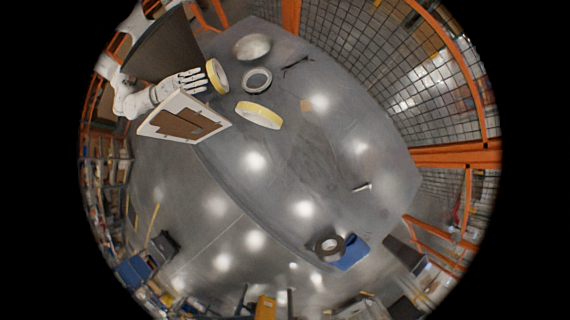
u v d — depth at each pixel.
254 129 0.357
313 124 0.361
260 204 0.349
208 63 0.241
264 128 0.358
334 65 0.372
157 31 0.074
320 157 0.358
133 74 0.107
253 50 0.356
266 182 0.352
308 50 0.373
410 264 0.571
